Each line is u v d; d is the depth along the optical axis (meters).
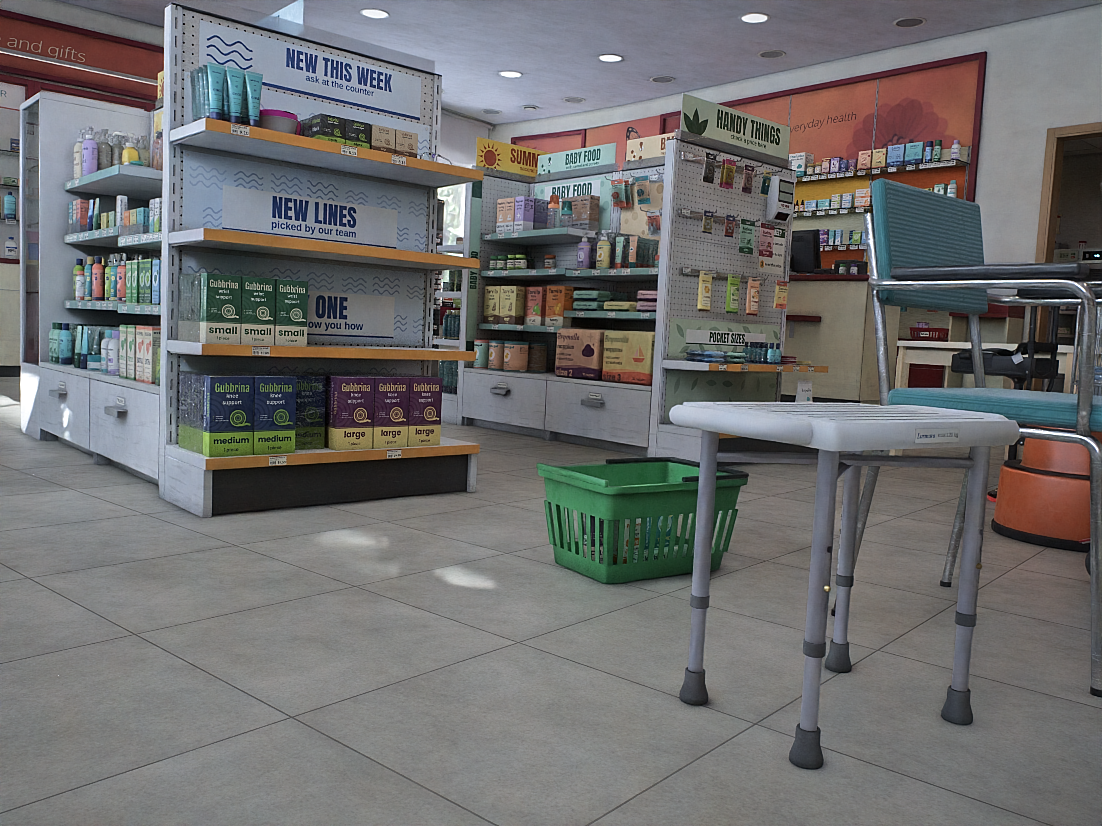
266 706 1.266
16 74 7.243
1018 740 1.274
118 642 1.485
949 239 1.903
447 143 10.493
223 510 2.485
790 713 1.329
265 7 7.304
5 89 7.188
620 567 1.976
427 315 3.176
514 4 6.968
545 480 2.115
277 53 2.742
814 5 6.692
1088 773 1.183
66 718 1.199
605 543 1.947
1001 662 1.595
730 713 1.319
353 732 1.198
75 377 3.309
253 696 1.297
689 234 4.044
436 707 1.290
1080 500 2.541
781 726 1.282
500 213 4.993
